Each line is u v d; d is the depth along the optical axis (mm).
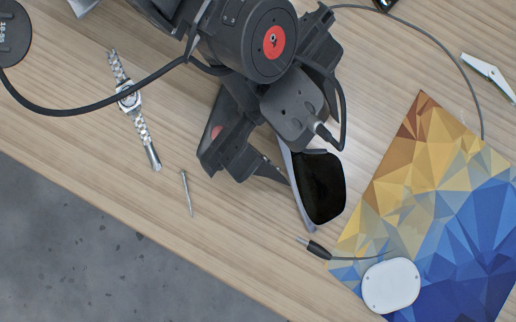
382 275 1068
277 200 1088
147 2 879
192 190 1088
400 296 1067
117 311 1924
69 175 1088
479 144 1090
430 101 1092
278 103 922
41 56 1096
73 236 1932
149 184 1088
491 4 1102
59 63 1096
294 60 1010
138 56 1096
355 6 1098
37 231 1932
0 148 1090
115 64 1096
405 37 1099
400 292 1067
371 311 1081
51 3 1100
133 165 1089
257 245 1085
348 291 1082
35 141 1090
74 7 1090
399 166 1088
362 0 1101
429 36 1097
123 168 1089
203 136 1077
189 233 1085
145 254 1931
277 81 928
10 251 1930
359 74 1096
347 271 1081
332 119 1093
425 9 1101
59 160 1089
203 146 1075
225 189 1088
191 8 899
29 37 1093
